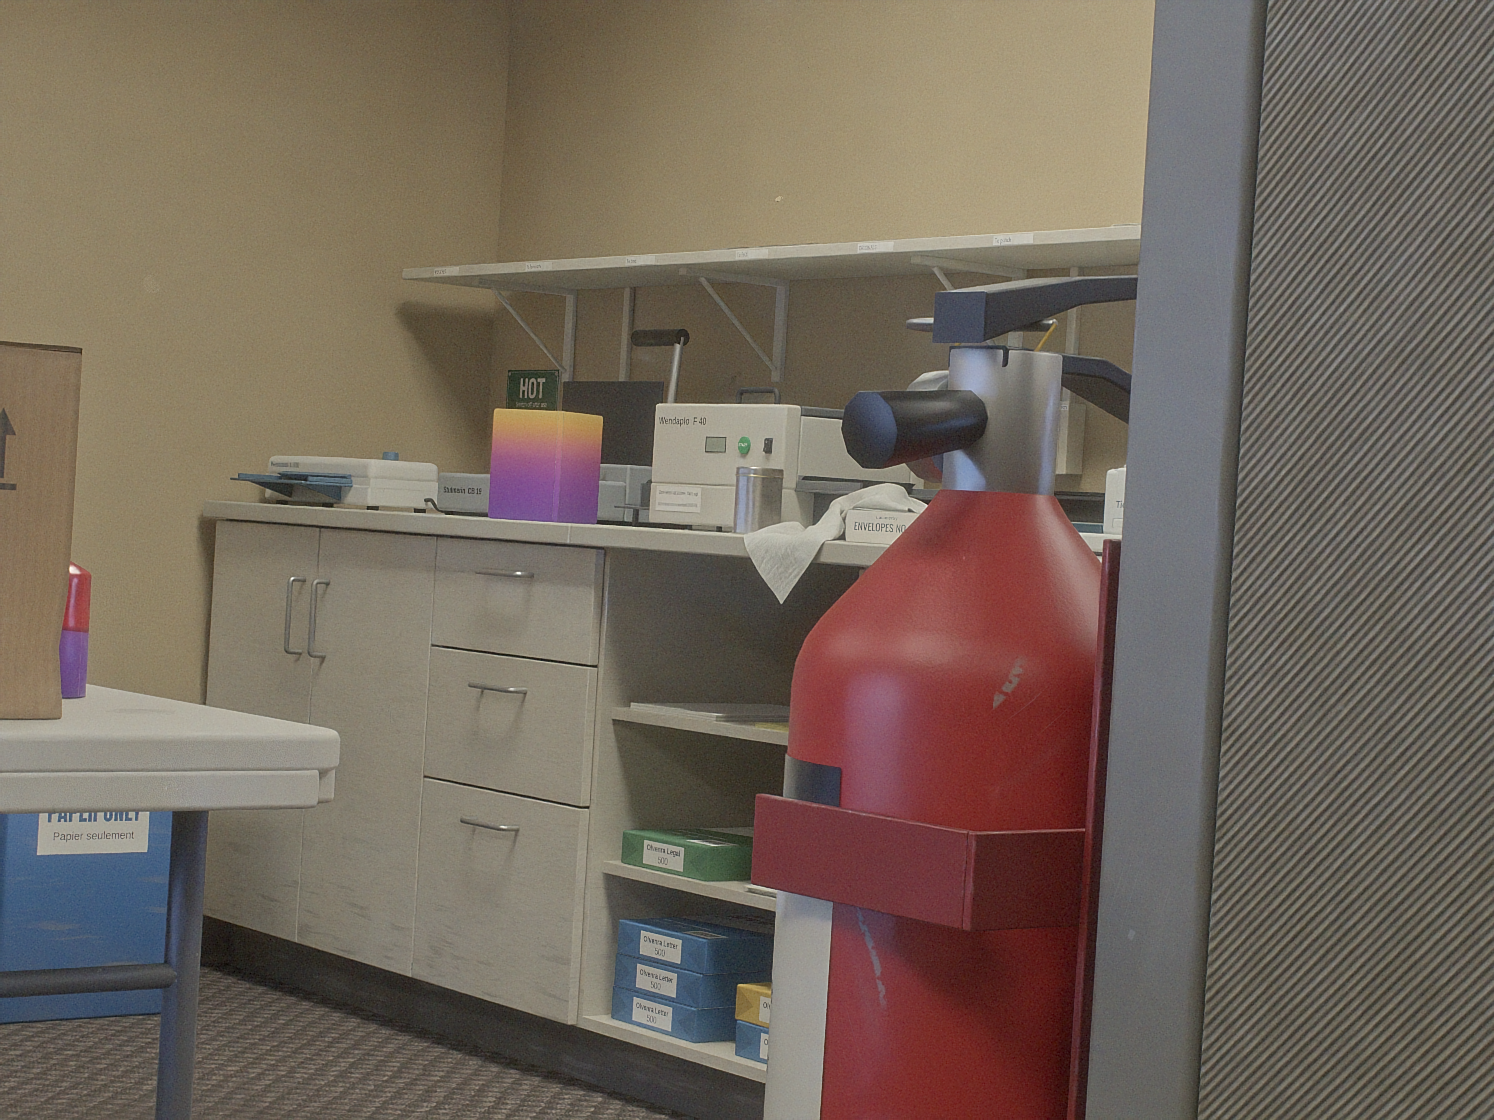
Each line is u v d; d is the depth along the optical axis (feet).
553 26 18.751
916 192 15.920
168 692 17.836
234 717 6.712
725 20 17.324
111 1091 14.070
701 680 15.095
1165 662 2.337
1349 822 2.192
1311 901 2.218
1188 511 2.323
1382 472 2.179
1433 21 2.157
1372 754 2.177
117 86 17.422
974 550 2.551
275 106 18.091
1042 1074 2.481
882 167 16.151
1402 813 2.153
